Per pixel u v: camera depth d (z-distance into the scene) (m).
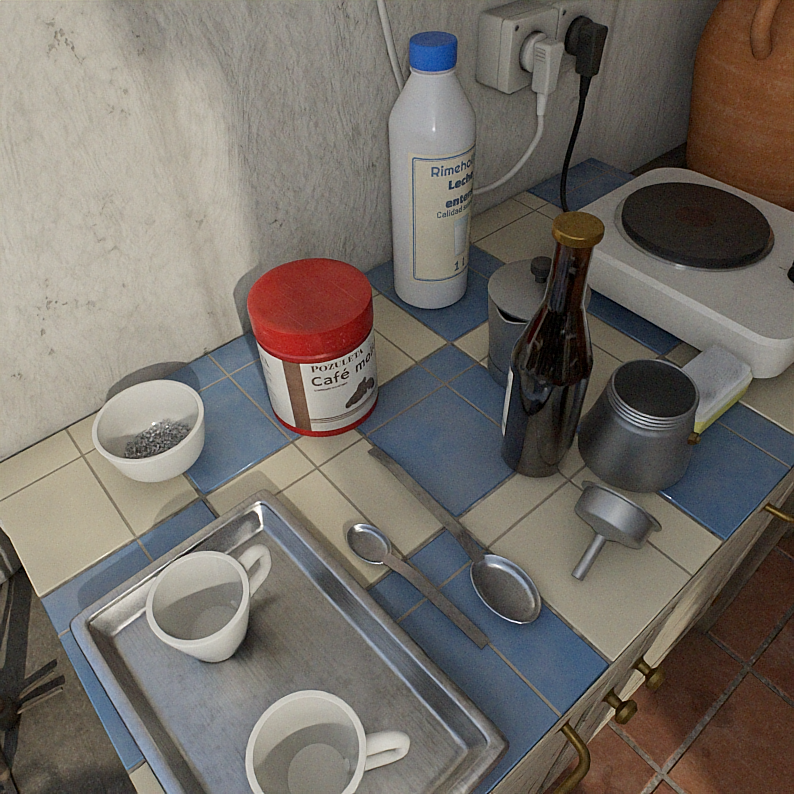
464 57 0.683
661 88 0.970
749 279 0.623
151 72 0.486
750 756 1.154
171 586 0.432
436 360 0.647
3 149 0.449
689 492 0.531
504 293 0.557
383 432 0.585
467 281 0.734
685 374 0.515
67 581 0.493
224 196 0.587
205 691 0.429
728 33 0.799
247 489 0.546
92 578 0.492
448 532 0.512
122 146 0.503
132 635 0.456
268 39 0.532
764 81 0.779
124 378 0.624
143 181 0.530
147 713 0.411
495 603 0.467
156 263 0.579
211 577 0.446
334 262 0.558
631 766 1.152
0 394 0.547
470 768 0.374
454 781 0.375
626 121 0.956
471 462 0.559
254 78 0.543
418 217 0.619
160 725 0.411
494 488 0.541
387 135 0.673
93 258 0.538
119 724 0.419
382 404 0.608
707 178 0.758
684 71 0.987
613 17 0.806
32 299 0.522
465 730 0.400
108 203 0.520
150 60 0.481
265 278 0.545
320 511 0.529
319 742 0.398
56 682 1.282
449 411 0.600
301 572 0.487
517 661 0.441
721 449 0.560
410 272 0.670
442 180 0.589
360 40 0.590
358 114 0.635
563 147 0.888
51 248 0.510
